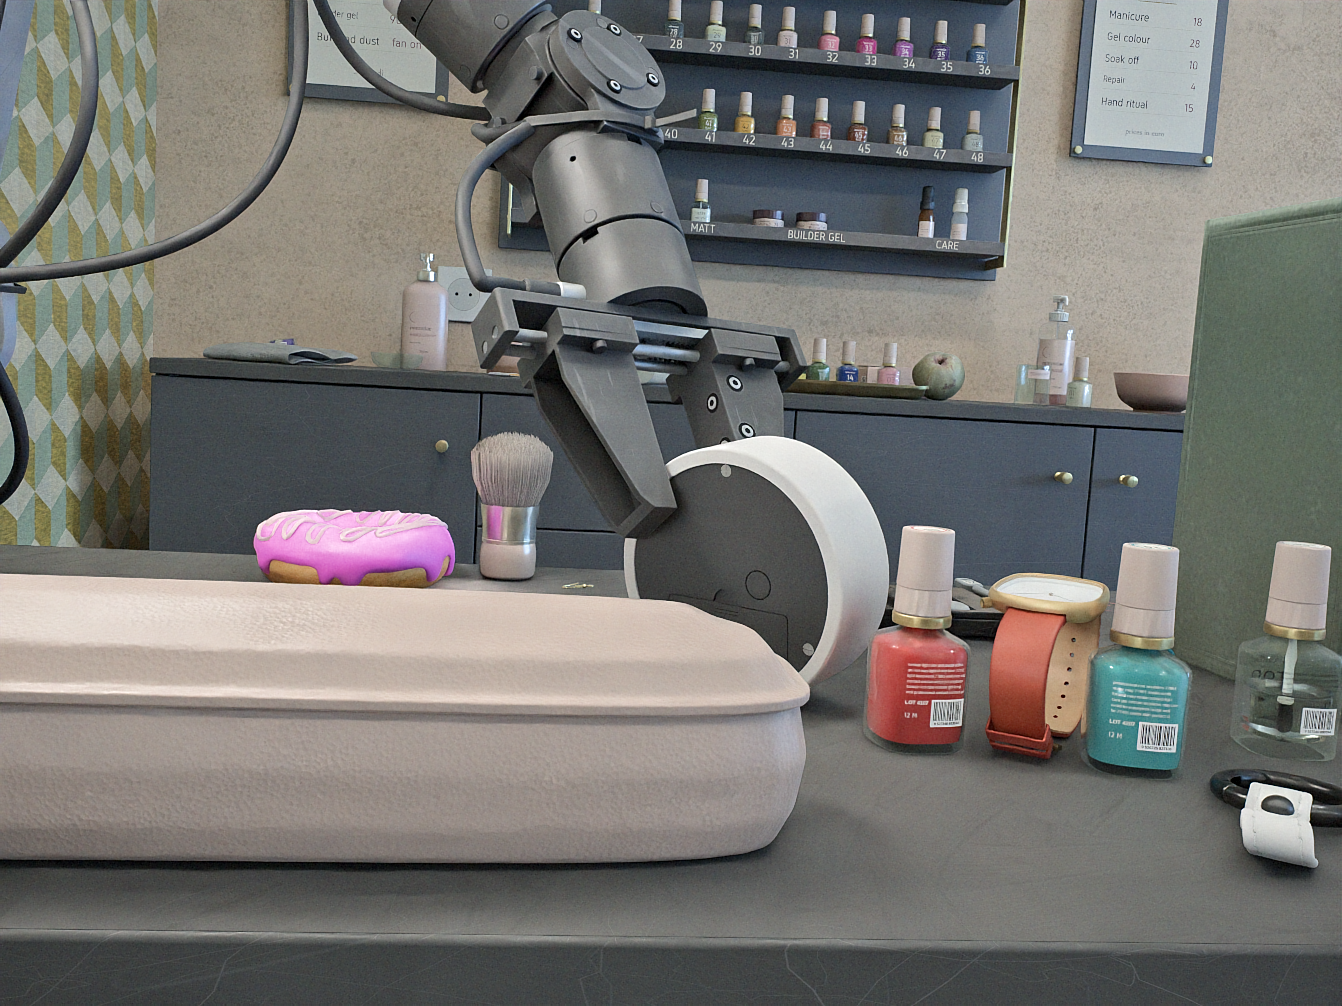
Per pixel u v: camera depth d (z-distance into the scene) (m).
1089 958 0.286
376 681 0.297
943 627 0.427
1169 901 0.314
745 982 0.279
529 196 0.582
